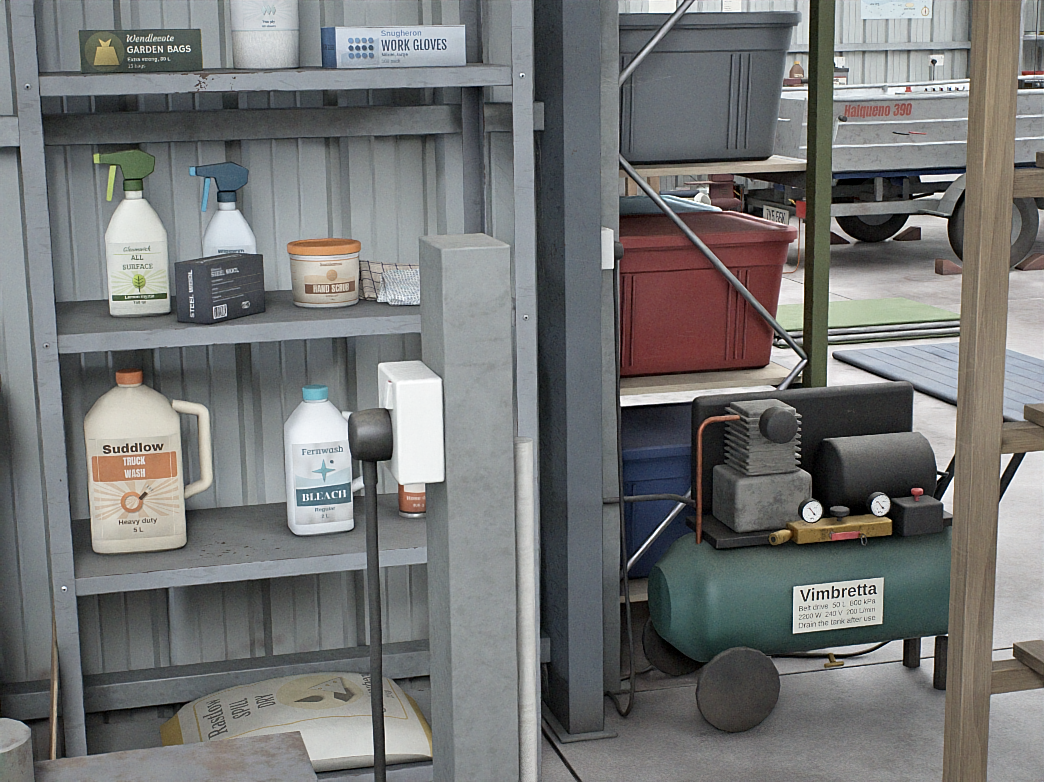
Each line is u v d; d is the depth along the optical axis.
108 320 2.929
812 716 3.563
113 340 2.818
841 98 9.449
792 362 7.316
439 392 1.214
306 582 3.473
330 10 3.287
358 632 3.545
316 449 3.065
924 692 3.682
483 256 1.200
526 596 1.291
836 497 3.569
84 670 3.391
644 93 3.772
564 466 3.367
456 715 1.263
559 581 3.460
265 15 2.931
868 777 3.270
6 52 3.128
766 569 3.504
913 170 9.994
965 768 2.093
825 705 3.620
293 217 3.321
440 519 1.257
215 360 3.337
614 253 3.347
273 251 3.324
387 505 3.293
